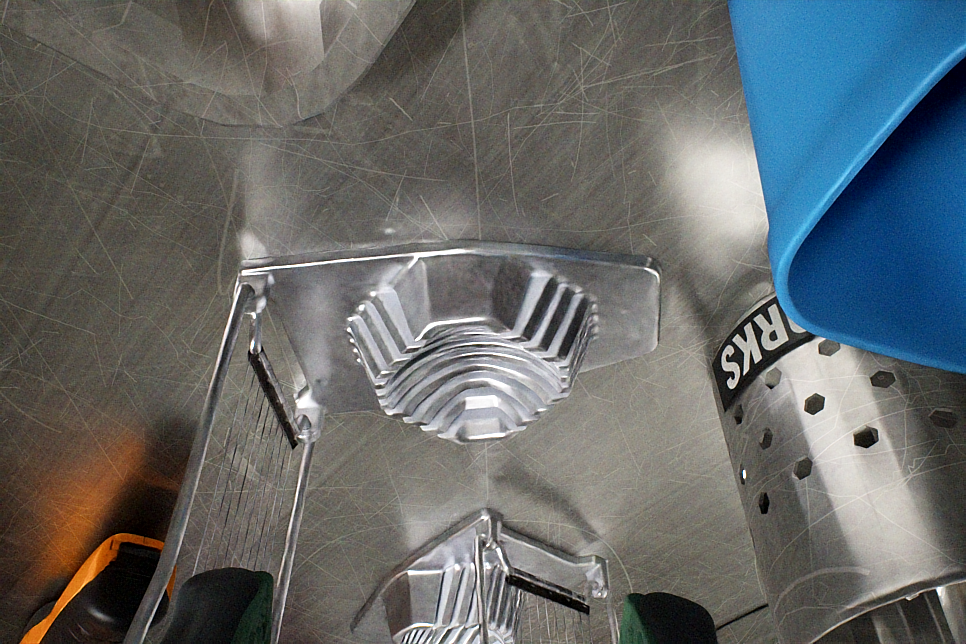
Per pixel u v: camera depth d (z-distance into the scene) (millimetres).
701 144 242
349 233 263
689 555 403
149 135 237
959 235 174
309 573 408
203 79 204
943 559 205
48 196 251
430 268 261
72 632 353
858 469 229
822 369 252
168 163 243
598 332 290
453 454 344
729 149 244
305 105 208
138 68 201
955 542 207
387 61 223
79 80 225
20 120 233
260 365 264
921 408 231
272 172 246
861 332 152
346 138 239
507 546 387
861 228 173
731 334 288
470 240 264
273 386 275
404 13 193
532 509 374
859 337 151
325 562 401
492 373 292
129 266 270
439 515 375
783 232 137
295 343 290
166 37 202
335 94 206
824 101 137
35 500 359
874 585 212
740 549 400
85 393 313
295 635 453
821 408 324
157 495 359
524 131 238
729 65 225
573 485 361
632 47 221
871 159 189
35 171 245
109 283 275
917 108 194
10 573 400
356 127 236
